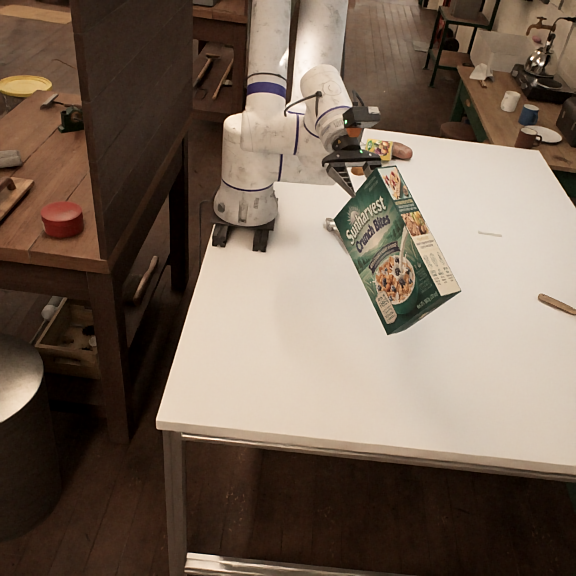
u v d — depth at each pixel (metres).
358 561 1.927
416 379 1.398
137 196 1.805
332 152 1.283
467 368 1.448
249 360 1.384
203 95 4.395
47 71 4.941
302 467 2.185
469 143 2.555
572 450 1.283
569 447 1.289
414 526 2.049
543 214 2.122
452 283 1.128
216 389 1.303
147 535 1.915
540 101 3.476
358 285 1.662
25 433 1.623
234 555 1.896
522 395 1.397
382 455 1.285
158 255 2.775
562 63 3.848
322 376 1.371
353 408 1.305
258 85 1.419
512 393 1.398
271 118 1.417
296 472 2.165
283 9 1.434
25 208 1.753
